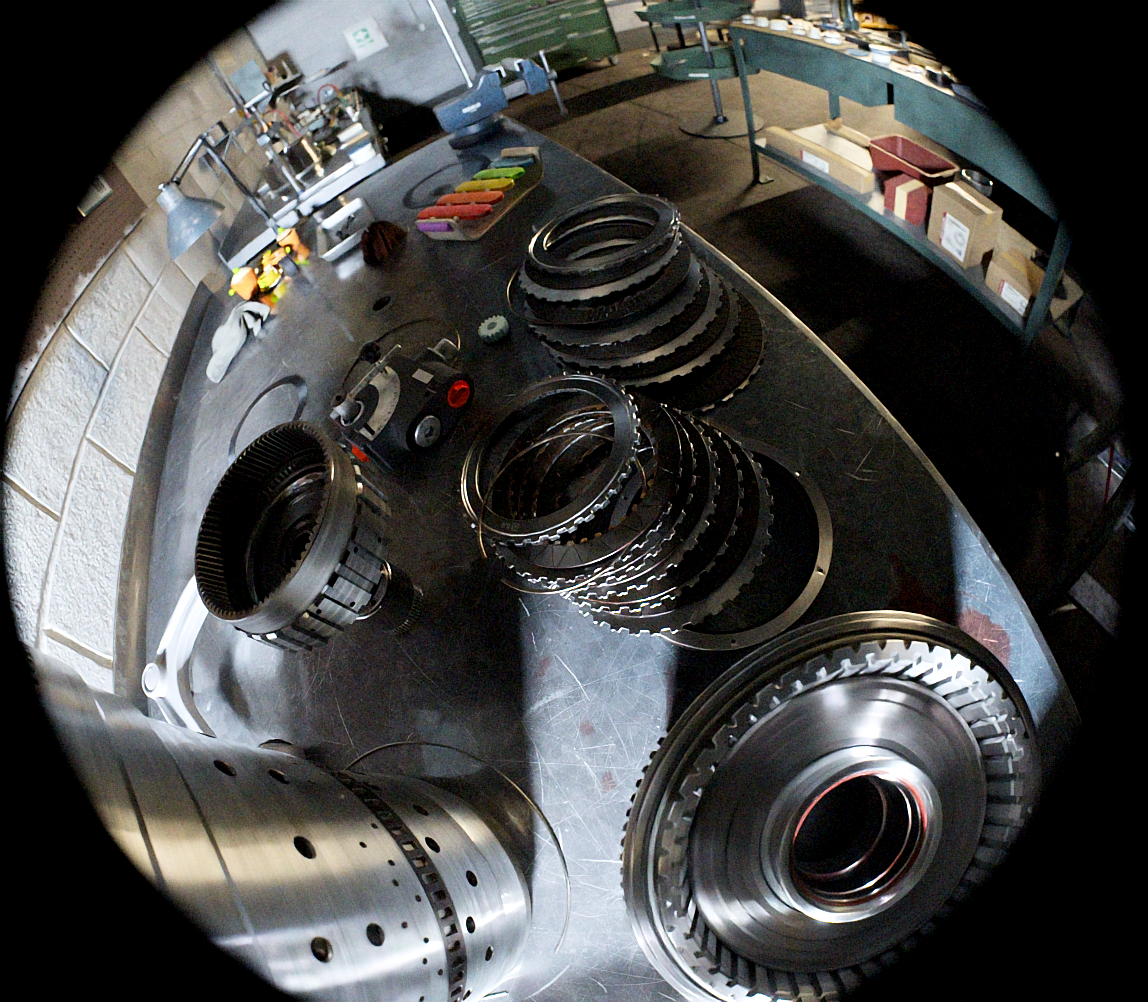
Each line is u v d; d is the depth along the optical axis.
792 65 1.346
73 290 0.587
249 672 0.513
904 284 1.588
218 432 0.793
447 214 0.768
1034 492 1.078
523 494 0.504
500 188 0.767
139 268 0.888
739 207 2.063
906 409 1.360
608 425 0.510
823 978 0.139
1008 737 0.153
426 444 0.566
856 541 0.393
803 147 1.712
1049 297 0.889
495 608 0.465
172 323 1.014
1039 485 1.079
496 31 3.254
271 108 2.659
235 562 0.374
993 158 0.819
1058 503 1.025
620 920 0.298
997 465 1.167
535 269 0.678
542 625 0.444
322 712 0.461
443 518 0.532
